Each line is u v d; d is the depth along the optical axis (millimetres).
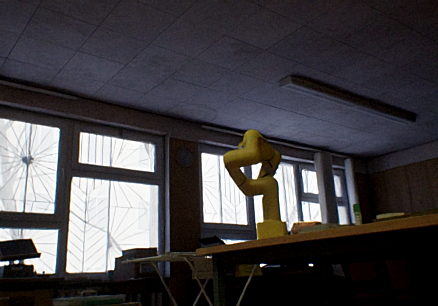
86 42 4147
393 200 8023
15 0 3525
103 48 4257
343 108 5987
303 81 5061
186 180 5927
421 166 7701
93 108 5365
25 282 3695
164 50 4326
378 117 6145
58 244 4851
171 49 4313
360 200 8171
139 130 5773
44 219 4800
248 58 4542
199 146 6342
